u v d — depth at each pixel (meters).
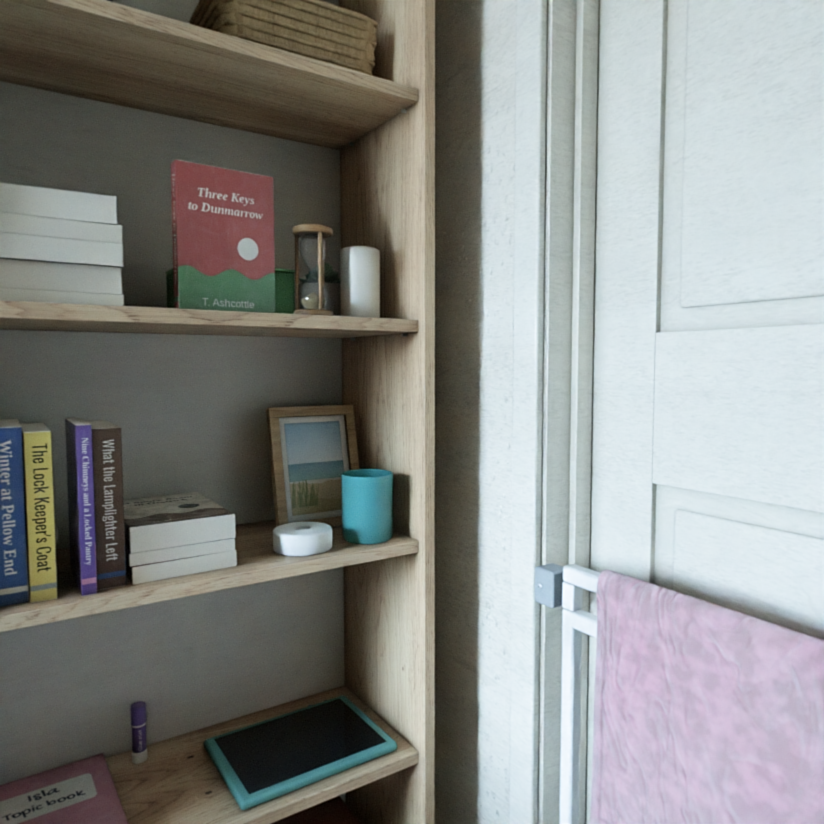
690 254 0.803
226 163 1.033
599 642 0.800
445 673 1.131
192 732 1.046
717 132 0.767
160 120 0.975
